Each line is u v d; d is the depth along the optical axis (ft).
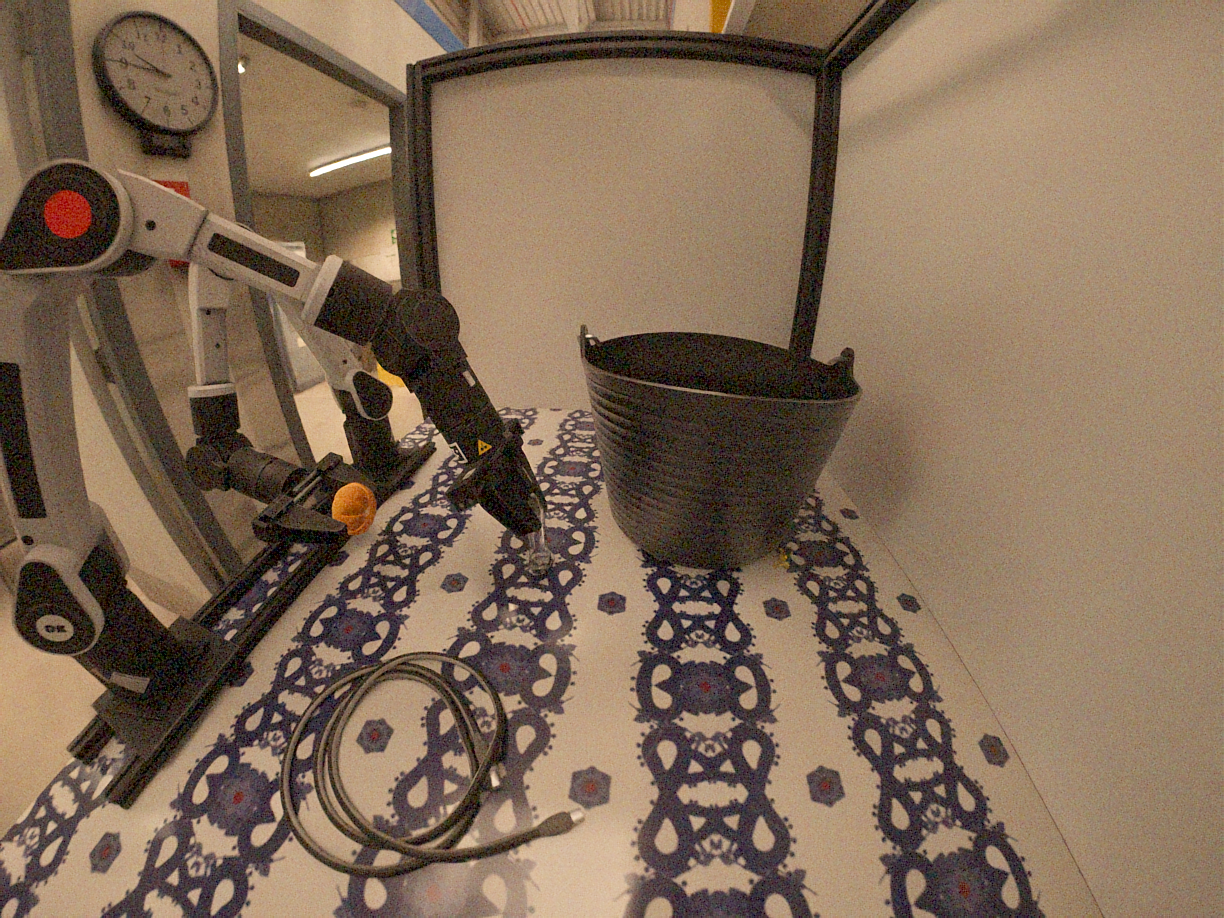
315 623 1.018
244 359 2.600
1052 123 0.451
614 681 0.951
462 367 0.979
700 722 0.831
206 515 2.279
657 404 0.989
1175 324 0.297
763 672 0.952
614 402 1.113
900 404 1.365
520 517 1.094
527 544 1.475
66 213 0.232
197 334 0.855
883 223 1.356
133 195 0.324
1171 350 0.313
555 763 0.736
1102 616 0.440
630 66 1.624
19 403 0.269
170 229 0.399
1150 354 0.359
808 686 0.892
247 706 0.705
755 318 2.360
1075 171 0.439
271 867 0.397
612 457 1.288
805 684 0.899
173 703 0.575
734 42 1.402
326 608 1.083
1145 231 0.318
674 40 1.450
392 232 13.037
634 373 1.770
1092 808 0.309
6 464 0.264
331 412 9.981
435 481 1.885
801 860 0.500
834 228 1.832
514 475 1.197
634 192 2.044
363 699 0.819
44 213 0.205
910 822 0.509
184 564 2.314
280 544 1.269
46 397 0.319
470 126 1.871
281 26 1.751
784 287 2.226
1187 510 0.287
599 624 1.134
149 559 2.460
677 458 1.059
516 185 2.072
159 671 0.571
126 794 0.365
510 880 0.492
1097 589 0.466
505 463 1.079
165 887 0.269
